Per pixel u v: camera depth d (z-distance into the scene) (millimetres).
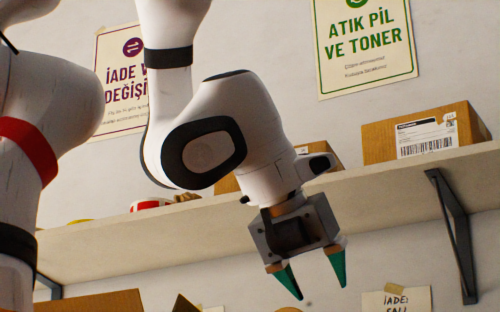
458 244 2028
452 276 2010
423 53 2234
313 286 2113
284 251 1490
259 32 2424
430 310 1999
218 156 1431
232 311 2160
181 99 1546
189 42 1523
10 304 1161
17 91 1291
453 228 2049
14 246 1202
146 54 1523
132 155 2421
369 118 2220
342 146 2218
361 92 2254
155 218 2047
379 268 2074
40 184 1282
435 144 1918
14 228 1211
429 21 2261
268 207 1487
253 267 2183
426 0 2285
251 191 1479
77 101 1320
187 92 1548
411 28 2269
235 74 1455
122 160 2426
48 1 1325
